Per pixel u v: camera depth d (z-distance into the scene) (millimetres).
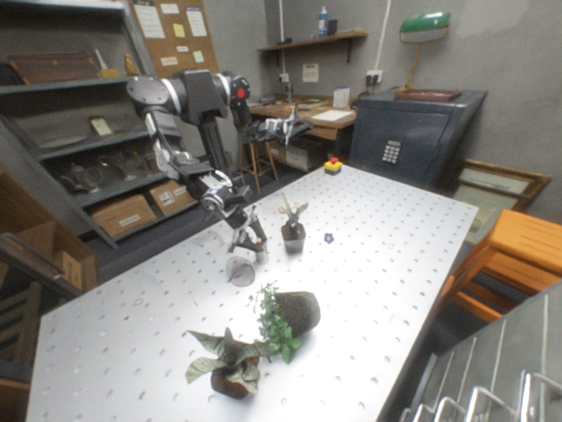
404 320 445
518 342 345
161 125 535
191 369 260
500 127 1200
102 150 1629
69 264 1342
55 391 386
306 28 1790
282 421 332
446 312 1122
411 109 1048
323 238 666
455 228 661
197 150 2164
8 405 558
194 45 1739
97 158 1630
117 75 1307
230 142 2395
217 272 585
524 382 234
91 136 1505
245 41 2020
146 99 535
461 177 1426
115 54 1450
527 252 642
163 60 1639
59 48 1274
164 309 505
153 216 1845
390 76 1491
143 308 511
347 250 617
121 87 1546
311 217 760
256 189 2385
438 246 605
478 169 1340
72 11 1144
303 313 375
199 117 674
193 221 1964
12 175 1366
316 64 1878
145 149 1831
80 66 1187
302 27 1813
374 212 758
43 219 1275
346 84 1762
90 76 1231
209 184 440
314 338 428
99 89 1471
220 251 651
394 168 1261
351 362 390
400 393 722
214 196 427
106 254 1680
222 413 345
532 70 1023
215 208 445
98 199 1493
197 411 349
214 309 495
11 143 1110
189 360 412
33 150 1299
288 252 623
